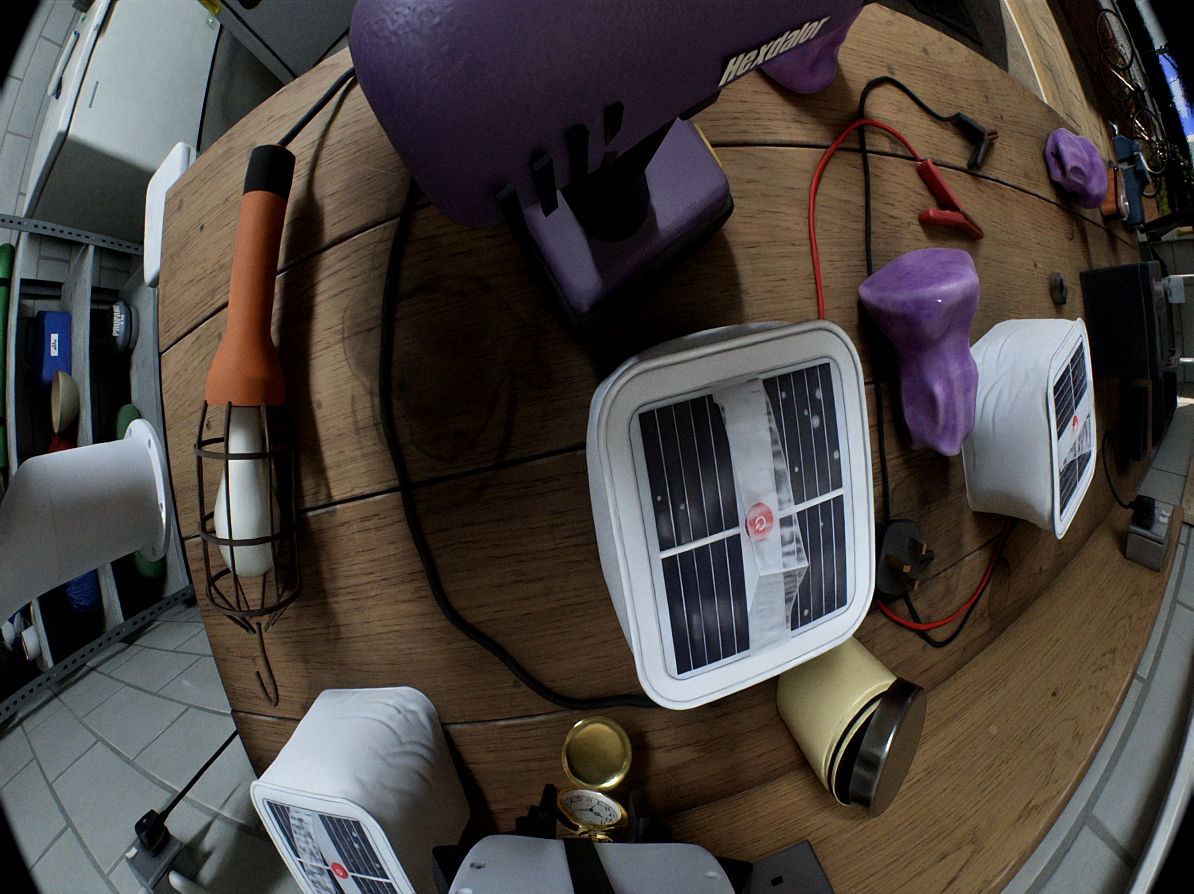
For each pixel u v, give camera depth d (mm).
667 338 269
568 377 269
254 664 281
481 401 269
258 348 212
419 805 216
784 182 261
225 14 554
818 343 160
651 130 73
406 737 244
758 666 171
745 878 124
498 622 281
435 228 258
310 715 239
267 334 223
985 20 1031
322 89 242
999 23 1026
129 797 228
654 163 188
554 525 277
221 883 208
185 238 244
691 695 171
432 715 279
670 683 170
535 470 273
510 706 287
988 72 248
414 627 280
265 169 194
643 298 266
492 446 272
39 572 85
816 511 167
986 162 260
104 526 176
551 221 189
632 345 269
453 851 137
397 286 260
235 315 201
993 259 269
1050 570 305
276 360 230
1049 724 168
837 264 267
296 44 882
